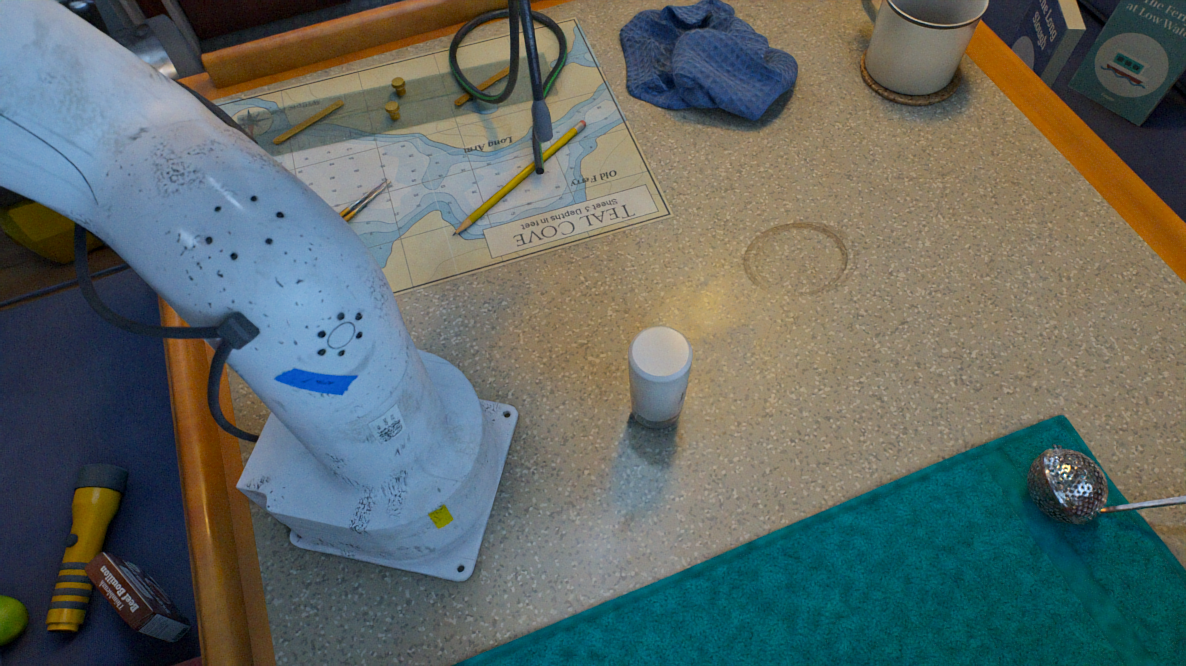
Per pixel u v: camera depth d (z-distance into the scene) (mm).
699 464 551
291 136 719
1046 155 691
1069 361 586
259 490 470
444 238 659
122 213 327
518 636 496
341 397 362
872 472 545
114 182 329
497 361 598
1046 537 515
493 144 713
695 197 676
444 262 646
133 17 1689
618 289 629
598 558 519
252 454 482
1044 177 678
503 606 505
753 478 545
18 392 911
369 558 517
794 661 480
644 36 780
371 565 521
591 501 540
